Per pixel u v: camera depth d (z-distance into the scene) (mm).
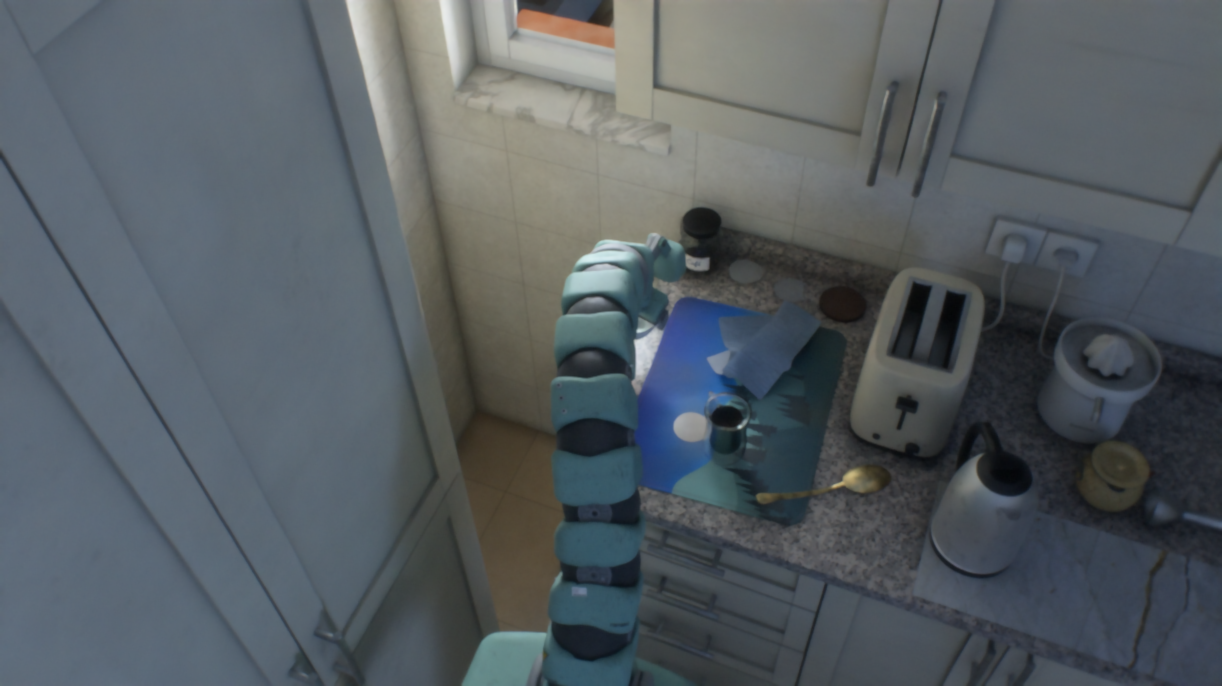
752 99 1381
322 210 1106
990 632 1556
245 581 1154
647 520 1708
